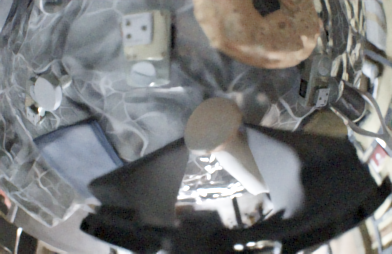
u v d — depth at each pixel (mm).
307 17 54
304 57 70
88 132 116
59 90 69
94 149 132
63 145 128
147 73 86
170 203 84
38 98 64
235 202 1613
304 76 99
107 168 153
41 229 179
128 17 59
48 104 68
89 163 150
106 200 60
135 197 59
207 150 90
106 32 77
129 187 58
